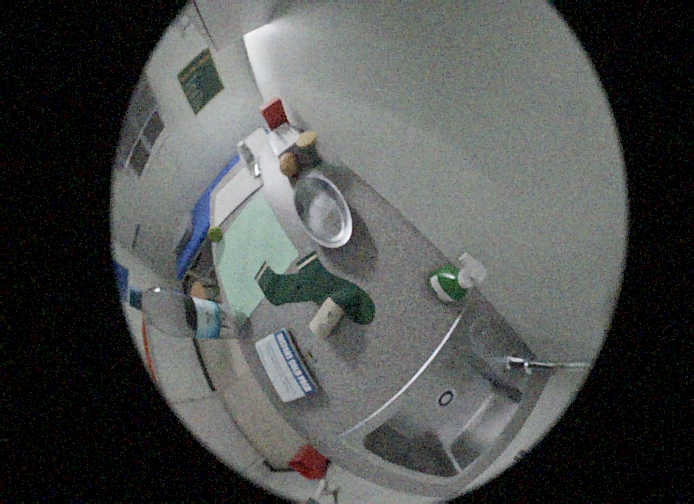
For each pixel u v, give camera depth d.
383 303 0.306
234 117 0.948
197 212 0.843
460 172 0.192
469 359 0.284
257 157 0.559
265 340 0.236
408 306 0.300
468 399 0.240
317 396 0.199
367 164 0.391
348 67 0.213
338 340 0.270
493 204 0.169
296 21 0.174
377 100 0.227
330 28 0.160
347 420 0.169
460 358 0.335
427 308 0.294
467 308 0.279
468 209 0.216
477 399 0.227
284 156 0.434
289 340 0.248
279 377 0.195
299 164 0.510
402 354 0.251
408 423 0.234
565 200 0.063
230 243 0.372
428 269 0.335
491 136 0.124
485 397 0.220
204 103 0.568
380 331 0.278
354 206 0.419
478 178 0.171
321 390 0.209
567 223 0.065
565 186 0.058
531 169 0.096
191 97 0.403
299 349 0.254
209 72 0.430
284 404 0.172
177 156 0.528
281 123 0.572
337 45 0.186
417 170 0.265
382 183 0.391
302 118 0.547
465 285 0.194
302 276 0.331
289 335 0.260
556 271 0.091
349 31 0.150
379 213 0.407
